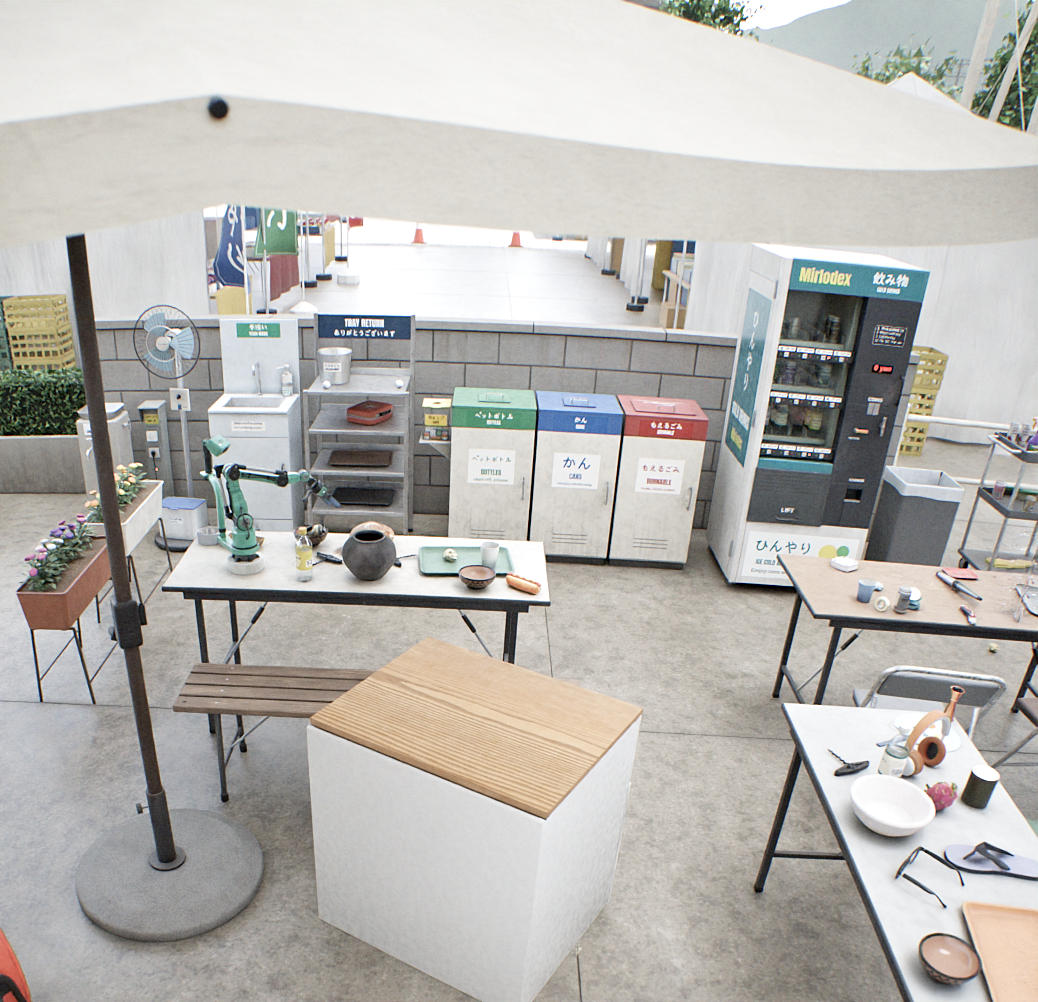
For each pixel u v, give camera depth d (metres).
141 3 1.079
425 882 2.771
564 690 2.889
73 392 6.287
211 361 5.760
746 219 1.214
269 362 5.445
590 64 1.319
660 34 1.461
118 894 3.129
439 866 2.702
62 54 0.953
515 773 2.535
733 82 1.375
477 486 5.377
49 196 0.882
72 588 3.964
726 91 1.345
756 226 1.226
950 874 2.335
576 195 1.105
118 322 5.627
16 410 6.376
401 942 2.980
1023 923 2.178
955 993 2.004
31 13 1.039
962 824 2.507
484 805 2.485
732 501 5.275
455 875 2.682
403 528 5.552
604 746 2.645
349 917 3.075
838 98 1.404
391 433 5.231
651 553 5.531
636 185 1.127
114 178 0.898
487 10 1.416
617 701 2.842
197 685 3.599
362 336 5.328
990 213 1.382
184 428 5.543
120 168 0.896
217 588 3.653
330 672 3.691
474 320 5.564
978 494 5.484
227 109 0.899
